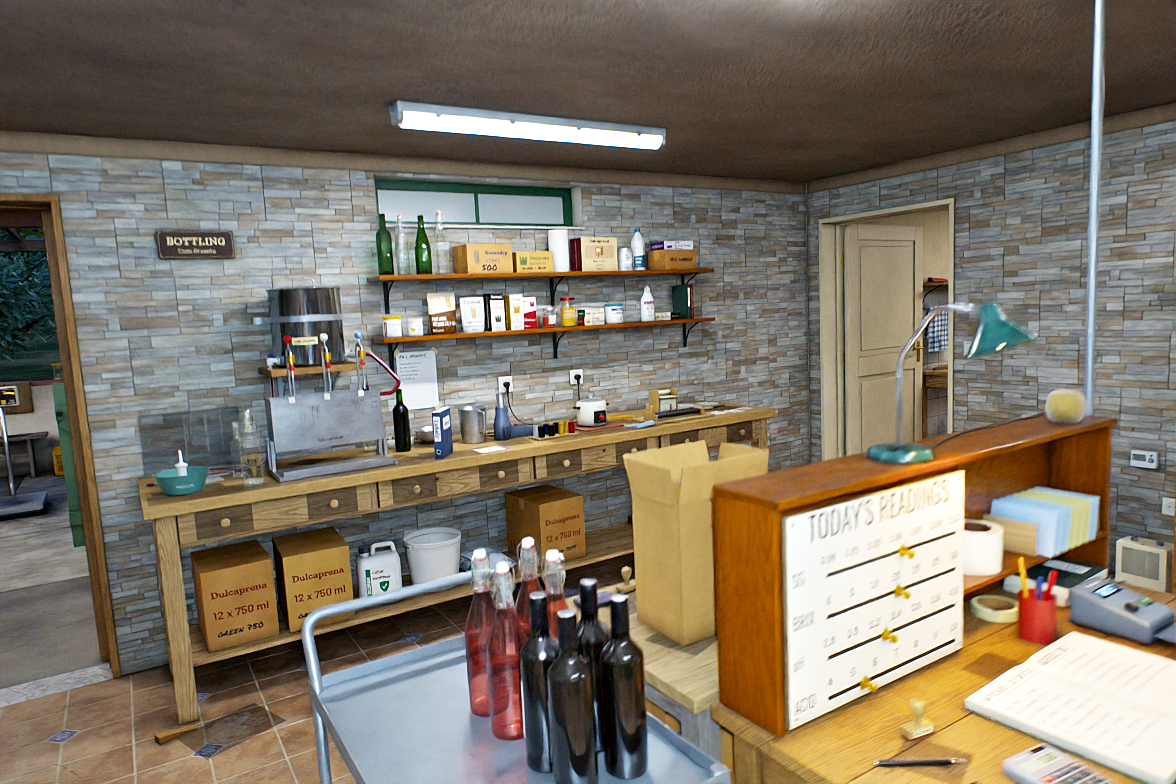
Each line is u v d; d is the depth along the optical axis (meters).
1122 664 1.429
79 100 2.607
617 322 4.364
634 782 1.229
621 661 1.210
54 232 3.037
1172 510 3.624
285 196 3.497
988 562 1.614
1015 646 1.565
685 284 4.594
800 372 5.411
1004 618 1.676
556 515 3.824
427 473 3.268
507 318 4.023
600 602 1.907
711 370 4.966
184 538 2.804
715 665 1.569
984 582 1.586
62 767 2.614
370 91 2.673
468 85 2.661
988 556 1.613
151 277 3.237
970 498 1.776
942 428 6.381
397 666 1.680
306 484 3.000
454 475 3.361
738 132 3.619
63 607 4.148
